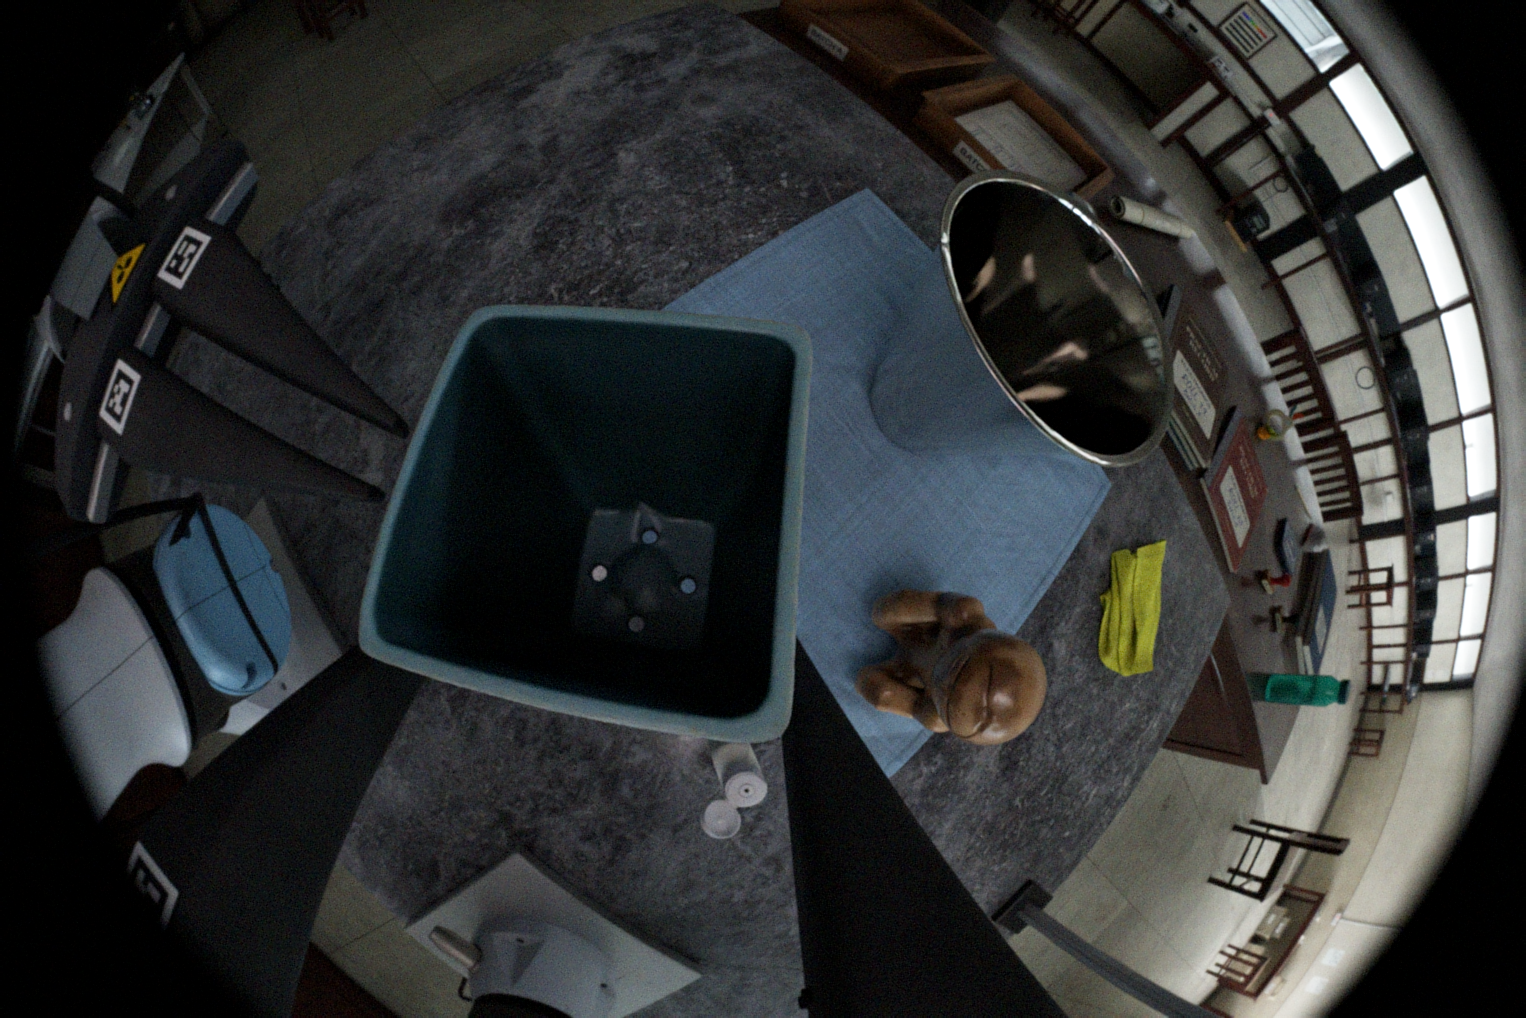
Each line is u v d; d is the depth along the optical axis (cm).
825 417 37.4
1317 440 102.1
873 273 40.9
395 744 25.3
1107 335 27.0
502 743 27.8
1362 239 143.4
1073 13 210.6
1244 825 156.1
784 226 39.9
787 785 7.6
